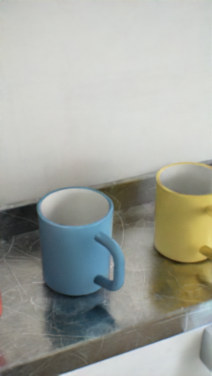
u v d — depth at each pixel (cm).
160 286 60.9
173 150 74.2
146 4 62.8
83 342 54.0
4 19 57.0
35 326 55.6
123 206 73.1
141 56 65.6
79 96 64.7
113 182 71.3
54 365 53.7
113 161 71.0
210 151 77.0
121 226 70.2
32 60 60.3
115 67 64.9
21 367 52.0
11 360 51.9
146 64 66.4
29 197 68.3
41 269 63.0
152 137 71.8
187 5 65.0
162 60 67.0
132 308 57.9
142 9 62.8
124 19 62.5
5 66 59.4
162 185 61.2
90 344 54.4
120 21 62.4
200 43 68.1
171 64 67.8
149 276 62.2
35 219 68.3
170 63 67.7
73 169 69.1
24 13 57.6
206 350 95.4
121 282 55.4
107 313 57.3
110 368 89.9
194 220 60.9
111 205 57.7
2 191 66.3
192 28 66.7
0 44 58.0
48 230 55.7
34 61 60.4
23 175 66.5
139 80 67.0
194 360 98.4
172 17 64.9
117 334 55.3
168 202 61.0
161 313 57.4
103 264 58.6
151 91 68.5
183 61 68.3
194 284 61.2
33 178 67.3
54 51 60.9
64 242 55.5
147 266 63.7
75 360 54.6
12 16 57.2
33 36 59.1
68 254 56.2
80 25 60.7
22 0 56.8
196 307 58.5
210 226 62.1
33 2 57.4
